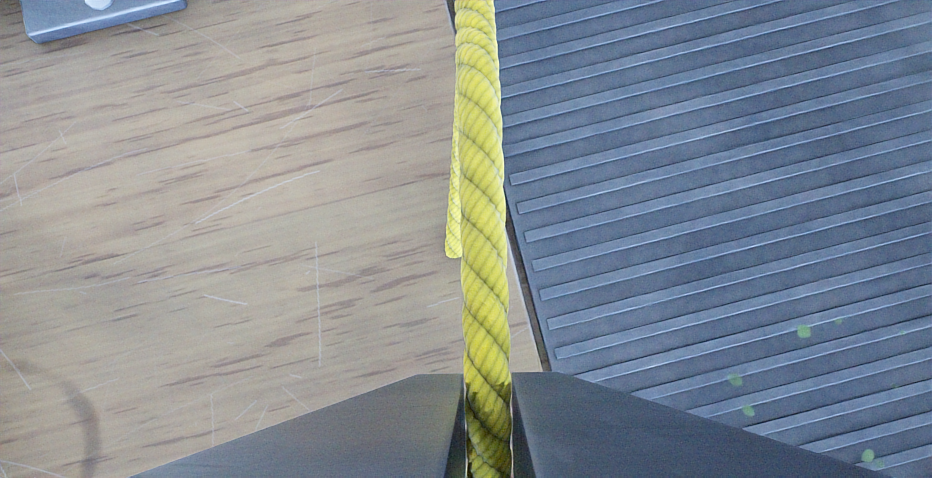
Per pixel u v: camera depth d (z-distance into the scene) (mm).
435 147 298
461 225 122
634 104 301
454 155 269
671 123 300
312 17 303
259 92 300
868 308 292
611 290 293
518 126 300
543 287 293
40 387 288
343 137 298
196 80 300
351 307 291
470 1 142
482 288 119
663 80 301
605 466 68
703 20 304
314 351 290
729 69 301
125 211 295
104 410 287
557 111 299
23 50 301
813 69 301
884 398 288
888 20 304
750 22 304
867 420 288
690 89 301
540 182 297
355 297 292
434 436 81
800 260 294
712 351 290
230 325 291
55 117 299
